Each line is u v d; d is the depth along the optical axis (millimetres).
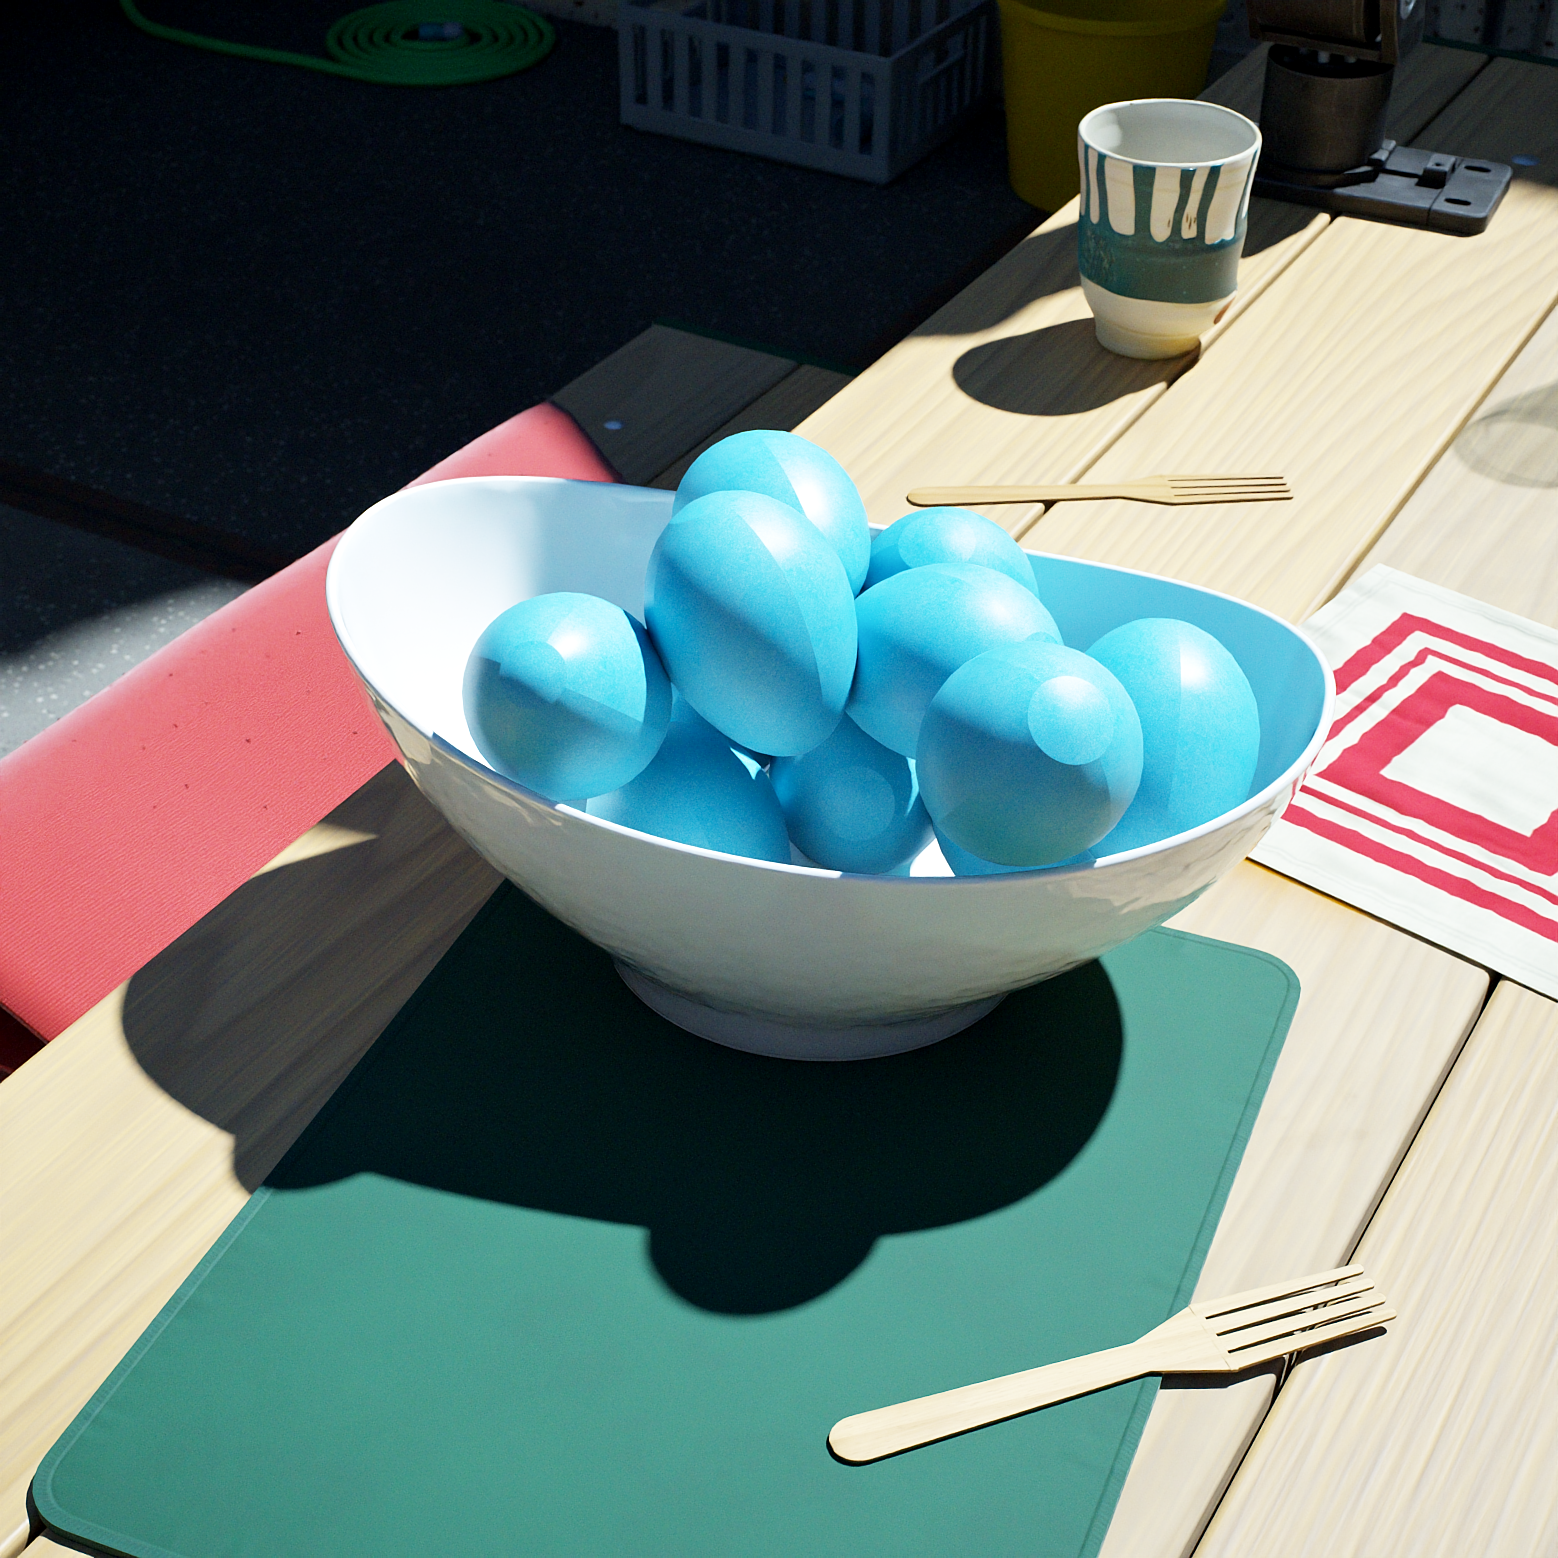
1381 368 1172
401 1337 690
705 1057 782
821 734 740
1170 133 1175
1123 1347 687
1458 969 825
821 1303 701
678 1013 787
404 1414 668
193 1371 679
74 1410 673
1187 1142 753
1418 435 1120
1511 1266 719
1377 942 835
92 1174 744
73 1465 654
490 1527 639
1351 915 847
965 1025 791
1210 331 1203
